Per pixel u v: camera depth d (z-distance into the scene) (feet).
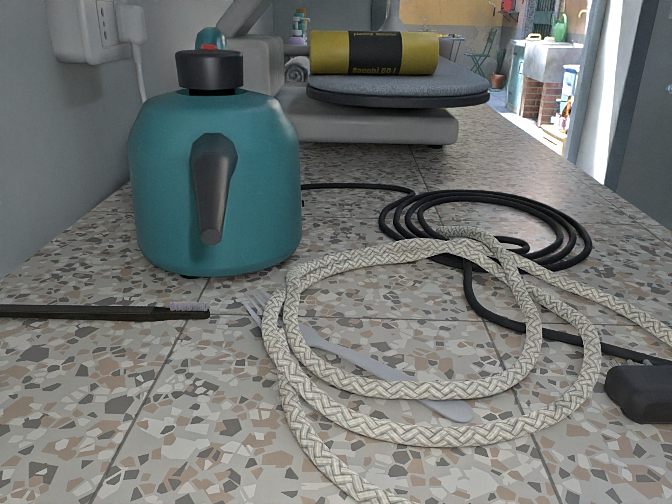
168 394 0.986
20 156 1.696
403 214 1.884
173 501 0.773
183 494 0.784
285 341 1.098
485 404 0.976
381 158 2.597
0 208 1.605
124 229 1.714
